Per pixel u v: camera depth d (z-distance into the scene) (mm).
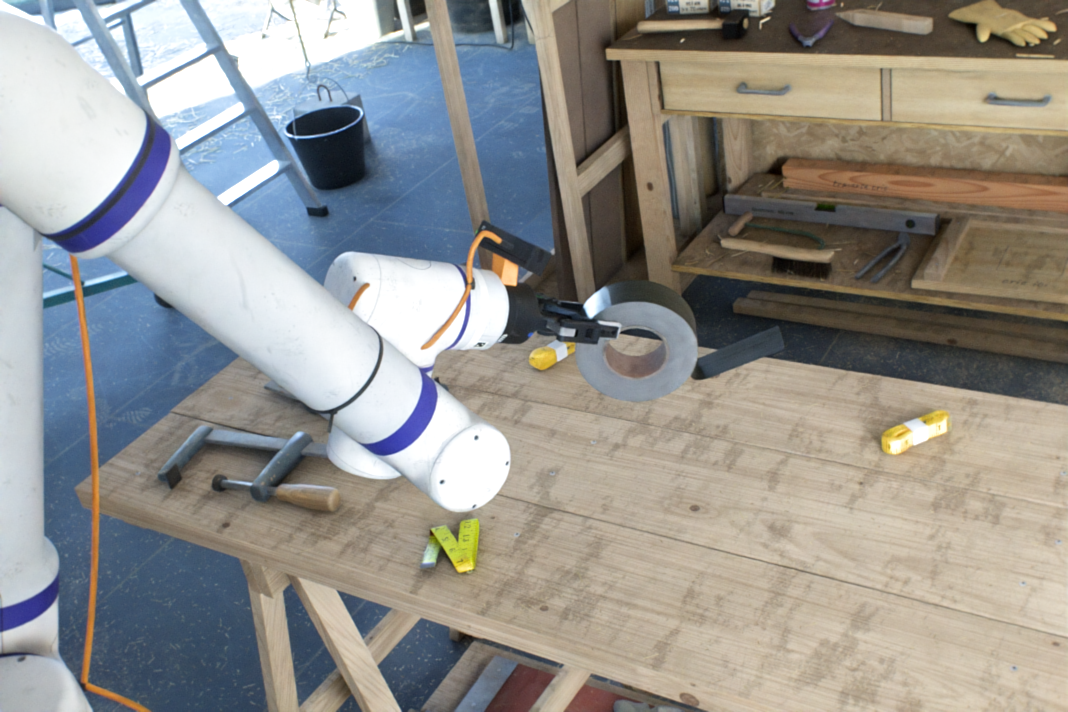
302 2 6522
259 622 1831
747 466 1598
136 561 2934
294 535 1639
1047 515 1428
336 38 6360
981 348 3066
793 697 1268
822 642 1324
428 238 4159
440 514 1623
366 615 2638
